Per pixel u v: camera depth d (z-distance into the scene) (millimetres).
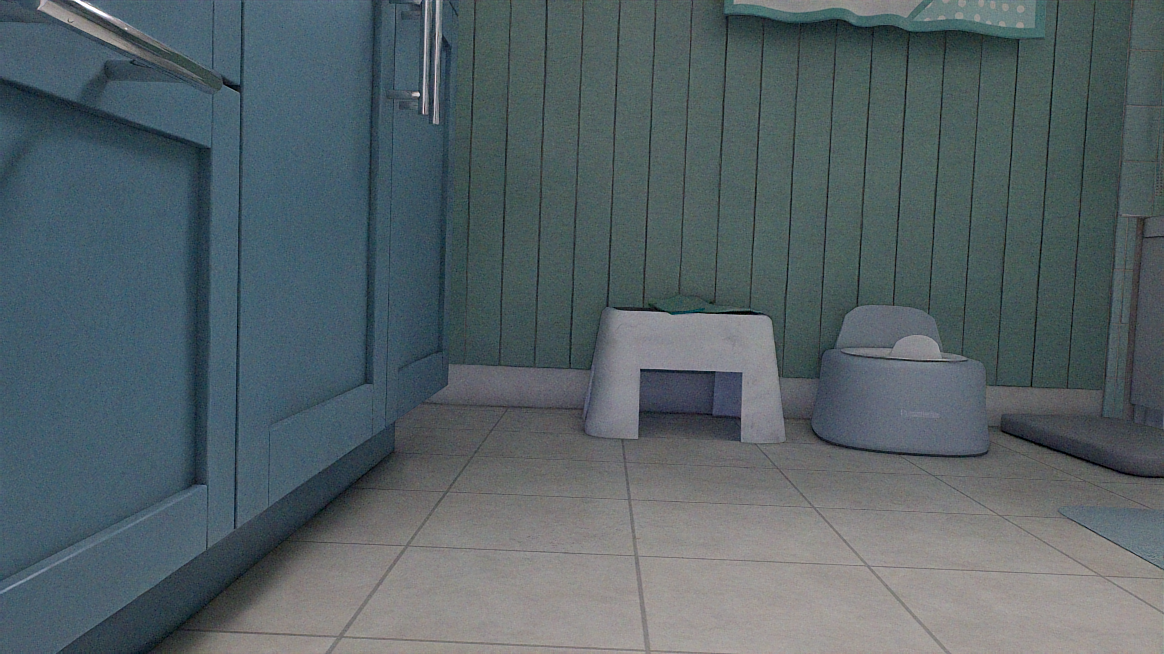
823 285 1858
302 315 715
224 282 546
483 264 1869
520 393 1889
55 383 393
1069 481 1343
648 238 1859
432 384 1243
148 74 407
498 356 1881
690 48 1835
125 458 454
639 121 1845
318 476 1007
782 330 1866
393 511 1031
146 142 463
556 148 1851
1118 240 1838
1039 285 1850
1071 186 1836
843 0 1711
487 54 1842
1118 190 1840
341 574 812
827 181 1850
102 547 422
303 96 697
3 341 358
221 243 539
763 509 1106
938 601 801
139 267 461
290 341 689
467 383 1890
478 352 1881
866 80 1831
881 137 1837
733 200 1851
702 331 1582
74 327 406
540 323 1874
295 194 688
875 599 800
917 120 1834
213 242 528
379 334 933
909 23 1747
